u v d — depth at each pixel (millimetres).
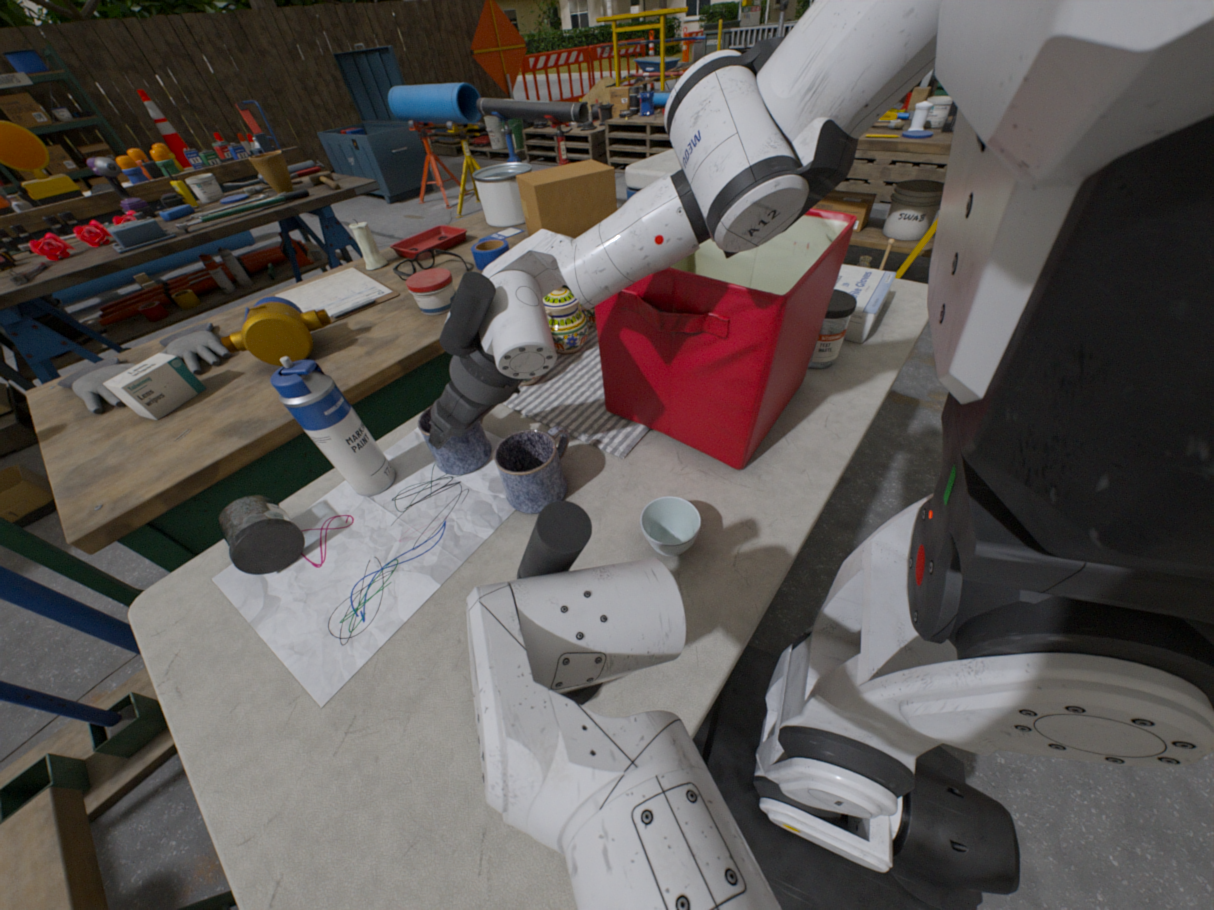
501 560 570
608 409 743
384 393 888
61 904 463
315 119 6059
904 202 2197
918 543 317
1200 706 188
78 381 837
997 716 238
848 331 855
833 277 603
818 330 682
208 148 5369
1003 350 134
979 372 146
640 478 652
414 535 610
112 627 968
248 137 5208
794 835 787
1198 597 165
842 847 664
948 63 156
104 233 1720
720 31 4672
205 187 2074
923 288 995
